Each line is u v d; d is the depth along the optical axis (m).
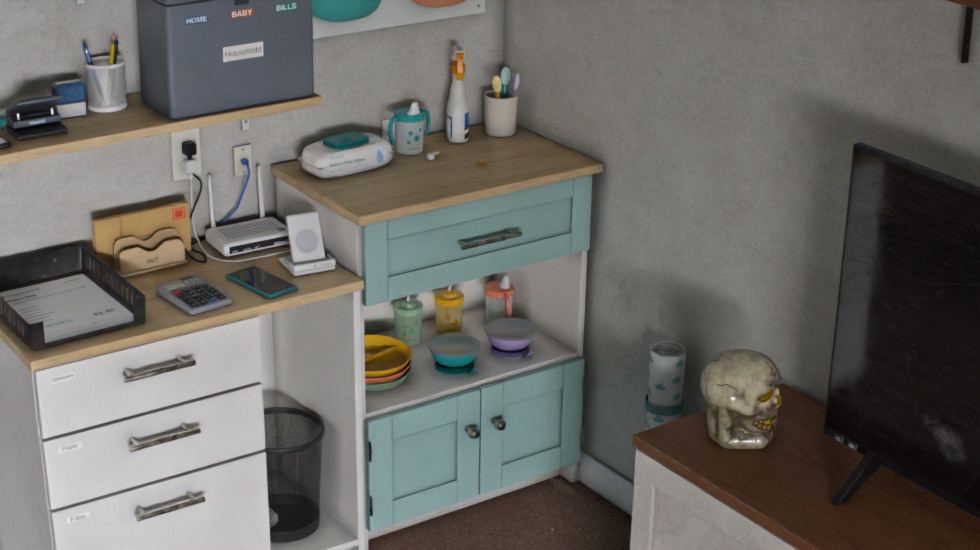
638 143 3.649
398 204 3.491
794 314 3.343
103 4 3.365
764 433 3.097
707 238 3.521
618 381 3.895
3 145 3.111
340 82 3.766
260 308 3.341
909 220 2.743
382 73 3.825
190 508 3.389
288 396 3.857
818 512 2.889
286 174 3.659
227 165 3.664
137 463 3.278
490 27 3.961
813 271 3.271
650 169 3.633
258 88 3.371
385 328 4.047
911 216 2.737
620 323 3.842
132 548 3.336
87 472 3.216
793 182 3.266
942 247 2.693
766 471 3.025
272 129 3.702
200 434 3.345
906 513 2.885
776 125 3.272
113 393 3.194
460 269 3.635
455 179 3.643
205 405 3.329
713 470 3.027
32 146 3.128
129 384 3.209
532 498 4.019
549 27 3.831
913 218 2.735
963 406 2.723
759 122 3.311
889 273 2.807
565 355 3.937
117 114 3.322
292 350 3.786
